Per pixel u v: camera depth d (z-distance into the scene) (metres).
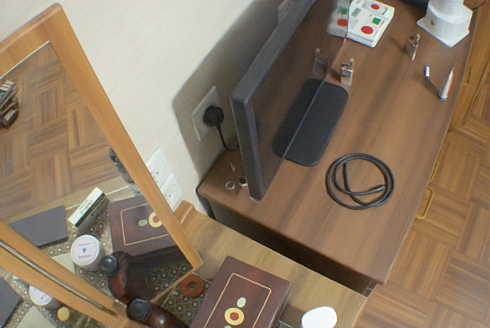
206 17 0.697
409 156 0.921
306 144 0.947
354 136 0.960
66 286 0.654
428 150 0.923
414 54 1.043
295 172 0.930
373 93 1.015
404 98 1.000
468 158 1.767
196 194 0.967
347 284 0.957
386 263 0.810
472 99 1.573
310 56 0.787
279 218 0.881
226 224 1.074
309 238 0.854
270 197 0.907
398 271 1.565
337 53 1.001
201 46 0.725
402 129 0.957
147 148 0.715
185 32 0.665
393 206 0.867
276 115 0.724
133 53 0.577
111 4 0.493
